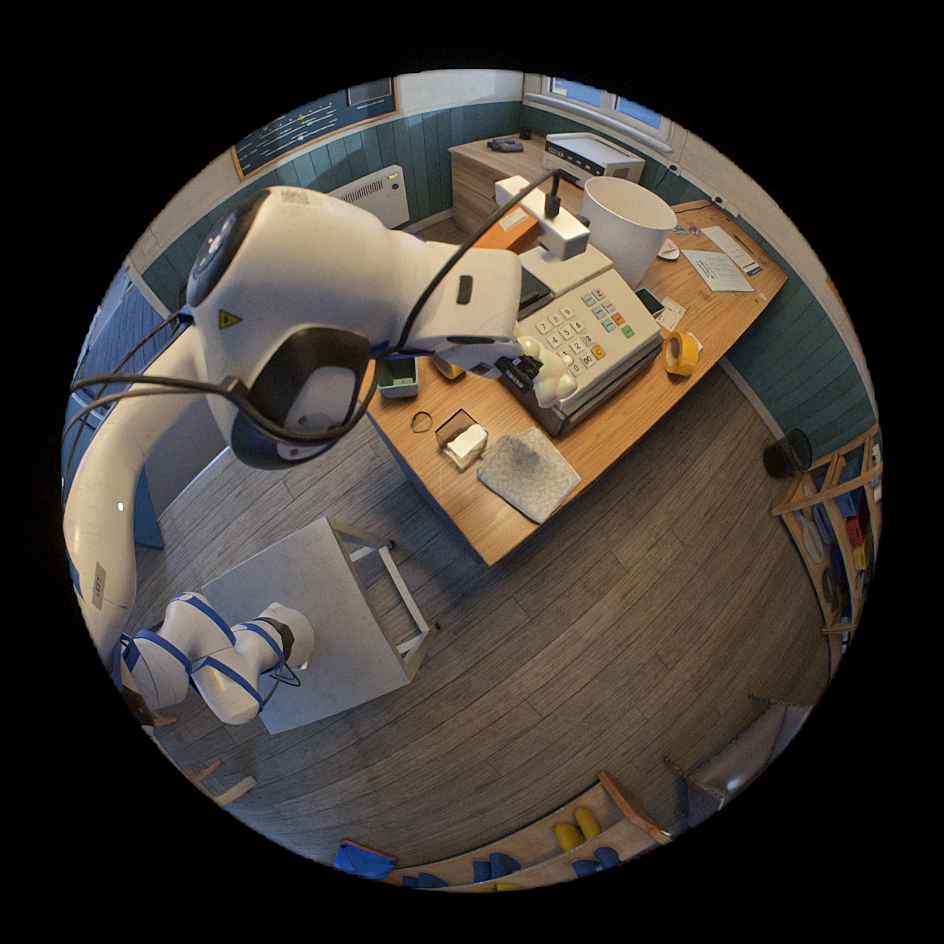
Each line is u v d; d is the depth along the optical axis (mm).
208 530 1650
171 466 1734
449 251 213
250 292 127
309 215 125
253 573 823
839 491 1082
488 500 770
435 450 796
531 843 1150
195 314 128
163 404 209
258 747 1353
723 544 1650
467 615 1576
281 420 176
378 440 1775
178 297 1184
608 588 1605
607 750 1393
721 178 920
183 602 451
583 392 718
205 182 792
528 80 1038
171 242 968
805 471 1621
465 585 1610
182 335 202
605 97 880
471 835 1251
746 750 955
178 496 1690
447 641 1546
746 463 1765
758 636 1512
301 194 122
